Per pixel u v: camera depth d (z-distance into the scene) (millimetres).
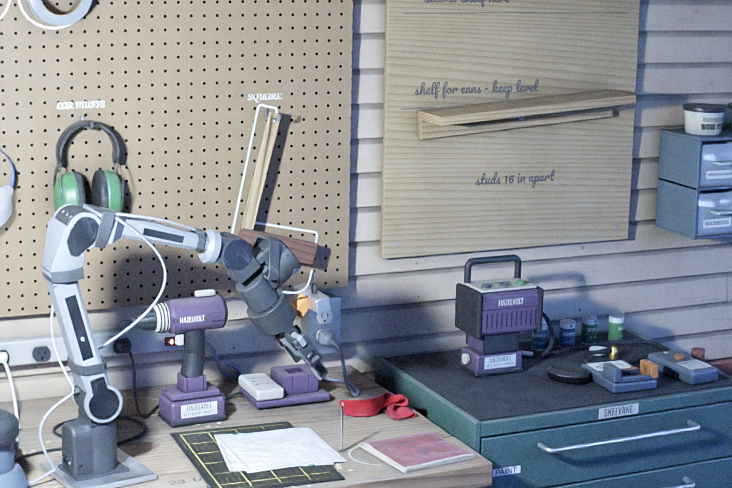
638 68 3216
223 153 2829
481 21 3009
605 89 3163
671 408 2832
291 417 2724
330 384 2921
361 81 2951
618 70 3167
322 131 2903
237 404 2790
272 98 2847
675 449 2858
